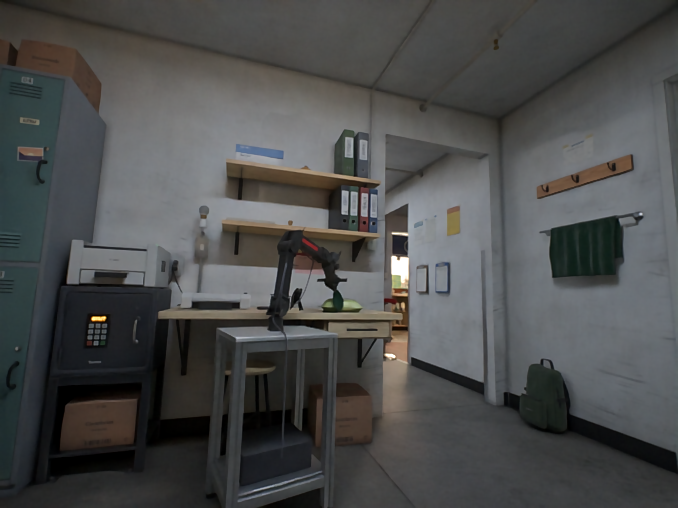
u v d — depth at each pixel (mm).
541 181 2458
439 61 2210
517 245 2630
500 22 1886
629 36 1950
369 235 2114
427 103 2575
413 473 1557
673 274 1675
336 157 2307
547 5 1769
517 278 2610
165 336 1841
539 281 2421
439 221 3666
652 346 1750
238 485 1095
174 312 1452
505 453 1785
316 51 2150
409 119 2604
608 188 2008
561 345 2230
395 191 4745
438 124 2687
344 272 2301
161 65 2068
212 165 2100
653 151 1801
